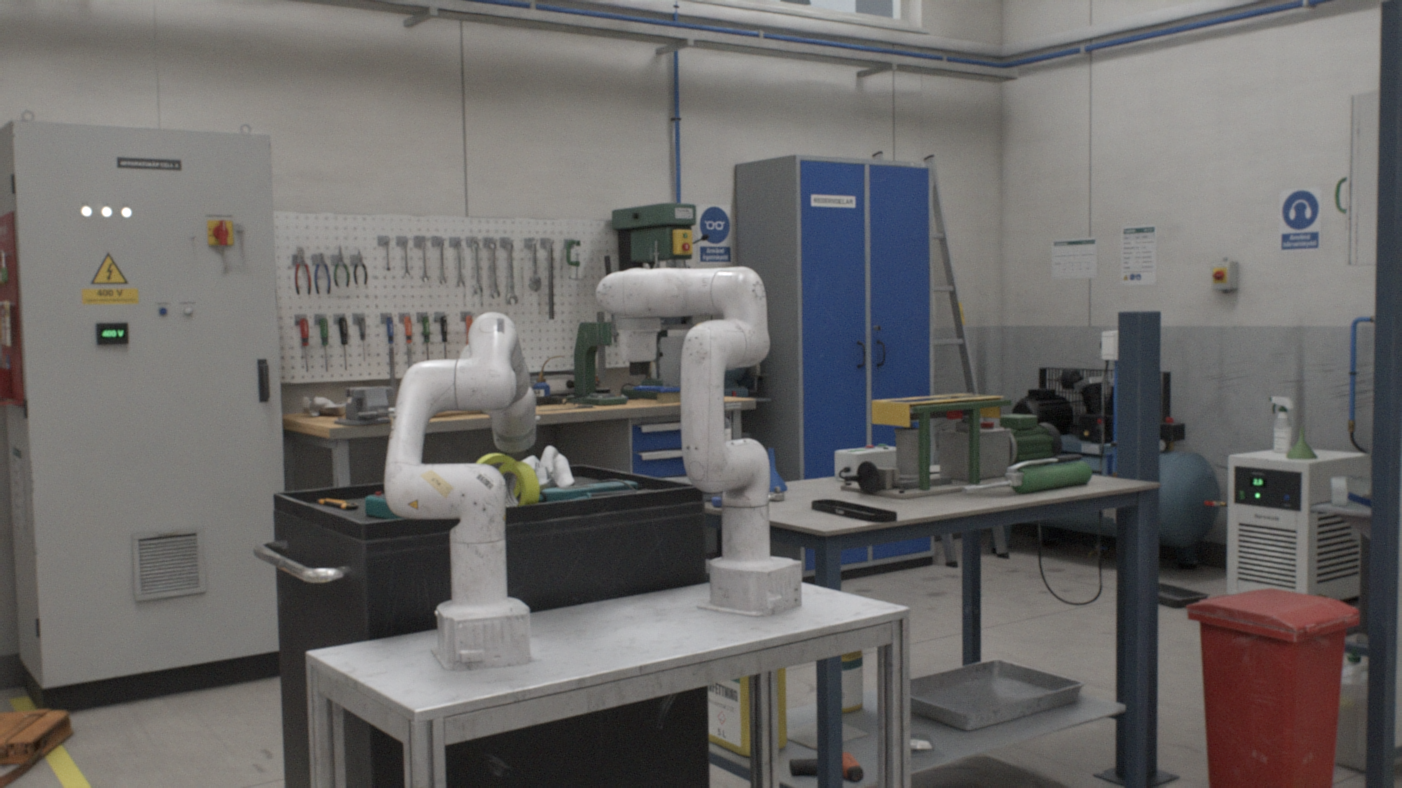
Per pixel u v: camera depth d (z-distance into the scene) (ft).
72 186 13.921
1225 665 11.100
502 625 6.217
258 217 15.024
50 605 14.006
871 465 10.554
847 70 21.877
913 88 22.728
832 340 20.009
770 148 21.061
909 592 19.498
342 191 17.178
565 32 18.464
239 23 16.339
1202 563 21.097
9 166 13.846
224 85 16.276
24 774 12.373
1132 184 21.773
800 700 14.259
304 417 16.239
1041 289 23.453
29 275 13.734
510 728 5.852
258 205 15.017
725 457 7.006
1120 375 11.504
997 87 23.880
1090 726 13.216
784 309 19.858
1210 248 20.665
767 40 19.900
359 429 14.970
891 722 7.281
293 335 16.731
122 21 15.584
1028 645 16.372
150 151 14.338
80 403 14.071
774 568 7.203
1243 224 20.181
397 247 17.449
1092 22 22.240
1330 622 10.770
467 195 18.165
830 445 20.092
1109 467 11.821
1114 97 21.965
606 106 19.332
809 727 10.829
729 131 20.594
